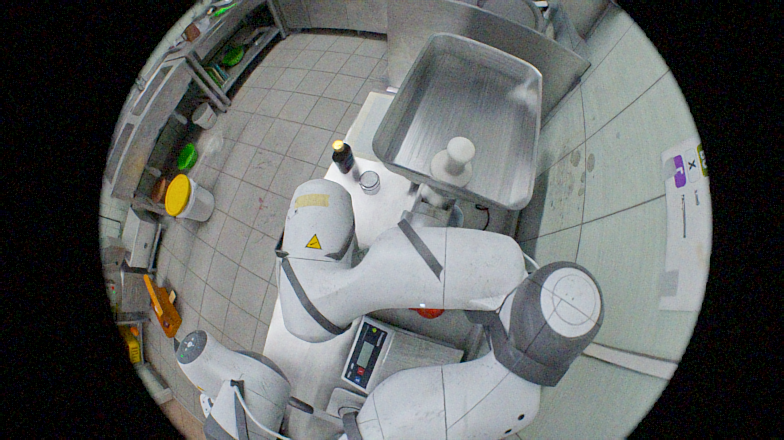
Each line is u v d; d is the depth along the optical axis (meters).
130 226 1.180
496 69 0.429
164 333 1.294
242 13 1.165
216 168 1.618
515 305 0.207
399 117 0.385
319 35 1.944
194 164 1.617
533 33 0.393
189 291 1.408
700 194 0.106
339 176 0.735
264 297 1.449
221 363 0.209
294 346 0.630
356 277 0.286
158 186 1.313
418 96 0.408
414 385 0.204
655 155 0.194
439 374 0.215
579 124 0.438
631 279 0.208
